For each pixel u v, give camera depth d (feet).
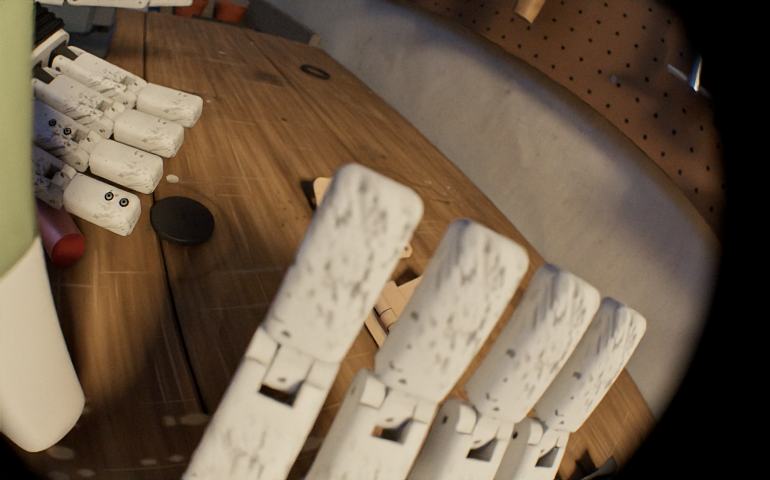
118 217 0.362
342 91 1.533
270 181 0.767
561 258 1.055
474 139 1.386
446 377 0.172
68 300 0.363
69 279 0.386
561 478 0.374
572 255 1.020
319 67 1.731
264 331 0.196
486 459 0.170
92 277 0.409
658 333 0.690
